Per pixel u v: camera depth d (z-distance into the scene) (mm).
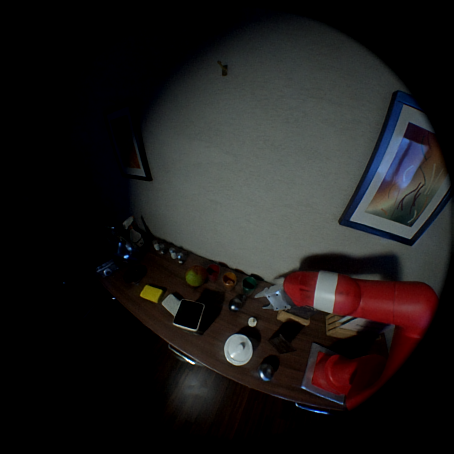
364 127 223
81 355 728
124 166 612
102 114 482
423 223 238
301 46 180
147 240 897
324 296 209
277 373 368
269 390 324
